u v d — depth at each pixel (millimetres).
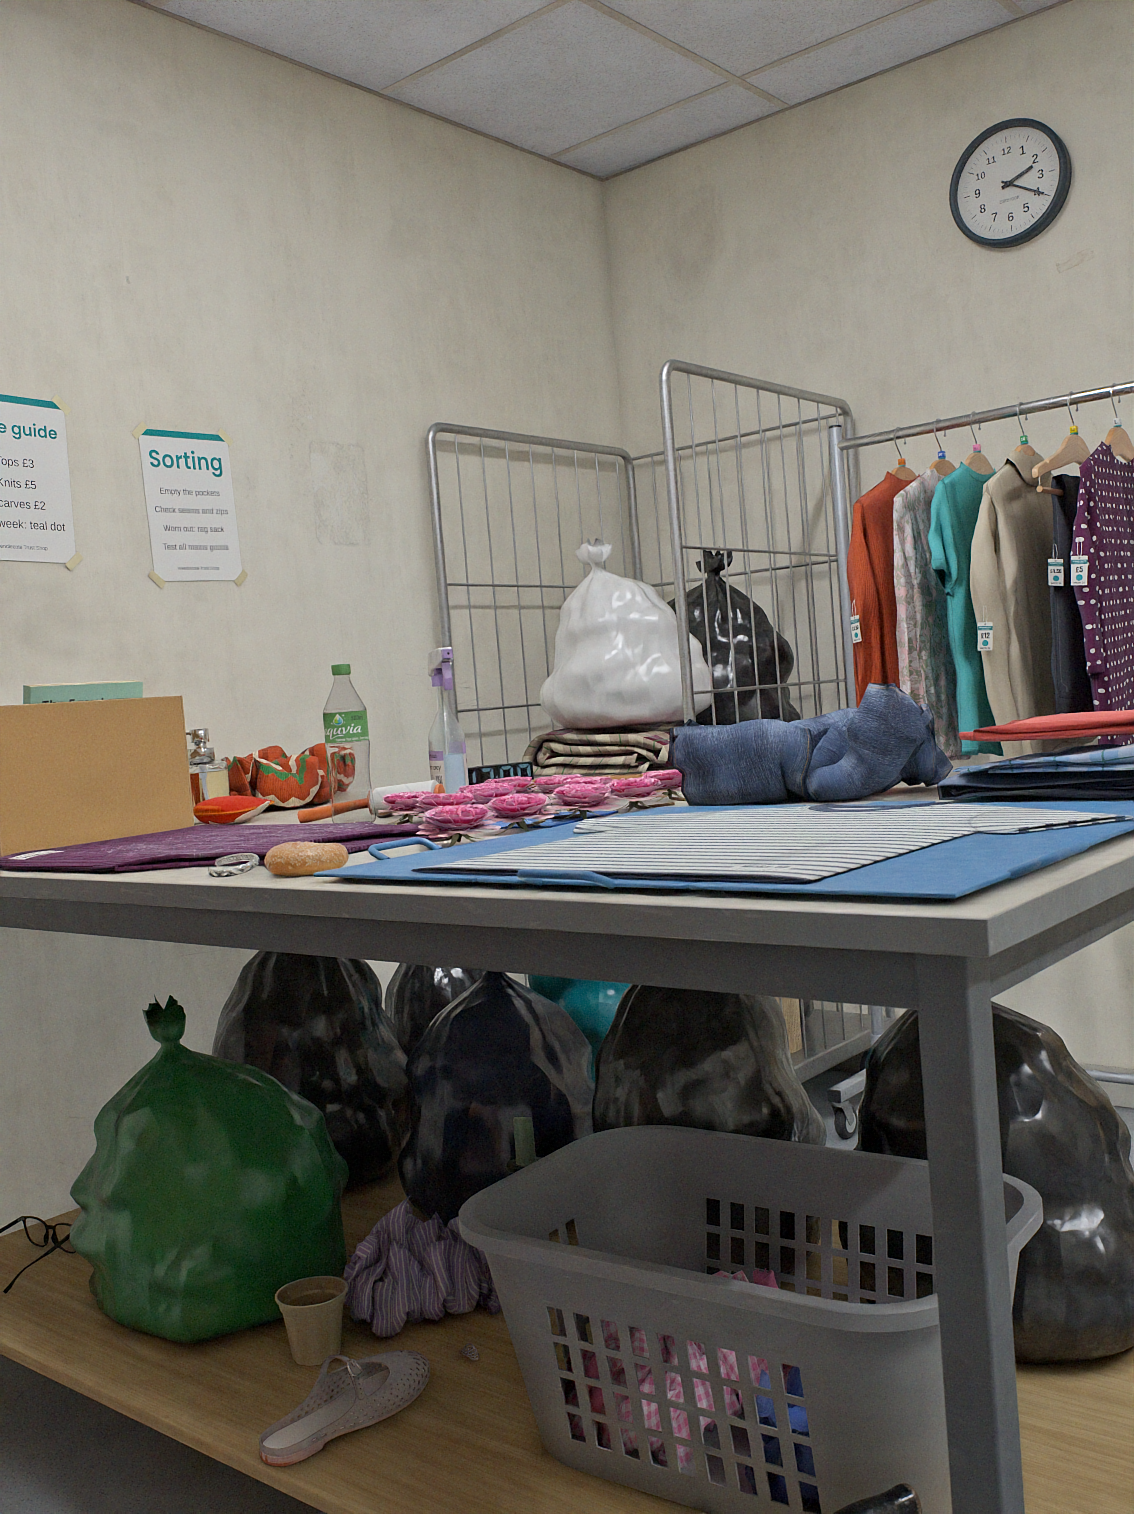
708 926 1056
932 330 3261
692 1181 1723
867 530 2887
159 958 2674
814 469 3491
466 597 3365
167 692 2707
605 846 1387
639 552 3816
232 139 2869
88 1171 1979
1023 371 3132
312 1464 1530
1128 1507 1336
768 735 1849
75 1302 2021
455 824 1628
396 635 3182
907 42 3133
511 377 3517
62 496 2545
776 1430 1303
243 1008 2431
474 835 1771
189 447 2761
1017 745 2716
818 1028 3390
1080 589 2549
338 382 3071
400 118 3244
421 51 2988
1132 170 2946
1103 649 2591
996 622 2674
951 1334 989
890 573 2907
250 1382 1732
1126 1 2924
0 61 2481
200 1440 1607
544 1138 2114
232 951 2805
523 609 3524
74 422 2571
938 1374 1253
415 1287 1838
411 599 3222
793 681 3584
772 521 3541
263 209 2925
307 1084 2366
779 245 3499
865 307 3364
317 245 3037
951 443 3255
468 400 3392
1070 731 1571
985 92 3132
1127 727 1541
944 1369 995
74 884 1637
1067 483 2713
